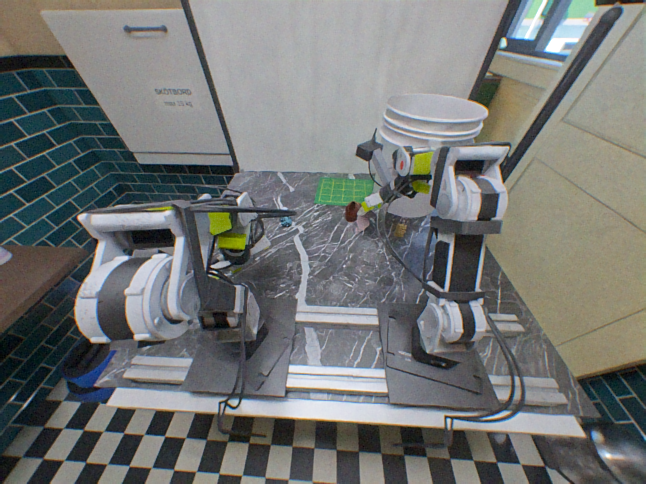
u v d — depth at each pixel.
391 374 0.424
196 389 0.409
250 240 0.468
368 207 0.602
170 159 1.158
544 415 0.417
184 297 0.192
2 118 0.907
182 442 0.967
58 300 1.117
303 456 0.933
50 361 1.093
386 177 0.594
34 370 1.035
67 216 1.143
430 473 0.897
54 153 1.080
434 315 0.361
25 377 1.005
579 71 0.436
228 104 0.885
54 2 0.824
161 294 0.184
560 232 0.905
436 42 0.722
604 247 0.758
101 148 1.242
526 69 1.363
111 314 0.164
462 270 0.343
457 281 0.347
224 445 0.959
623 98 0.722
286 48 0.753
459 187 0.310
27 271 0.751
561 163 0.905
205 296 0.224
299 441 0.967
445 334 0.351
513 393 0.303
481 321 0.335
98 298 0.165
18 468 0.913
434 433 0.983
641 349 0.656
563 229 0.894
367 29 0.708
